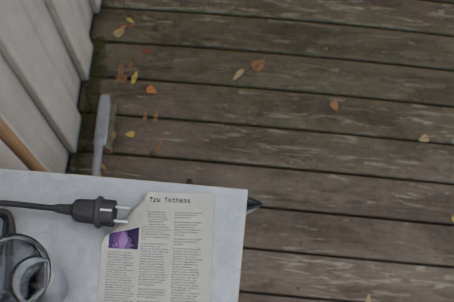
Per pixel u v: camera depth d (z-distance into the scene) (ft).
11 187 2.738
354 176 5.631
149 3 6.171
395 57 5.883
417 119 5.723
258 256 5.517
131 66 6.010
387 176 5.618
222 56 5.985
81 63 5.637
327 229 5.536
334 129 5.747
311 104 5.817
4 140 3.299
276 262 5.495
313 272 5.455
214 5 6.123
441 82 5.798
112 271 2.623
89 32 6.361
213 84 5.933
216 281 2.589
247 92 5.881
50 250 2.661
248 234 5.567
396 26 5.961
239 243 2.620
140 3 6.177
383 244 5.474
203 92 5.907
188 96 5.906
